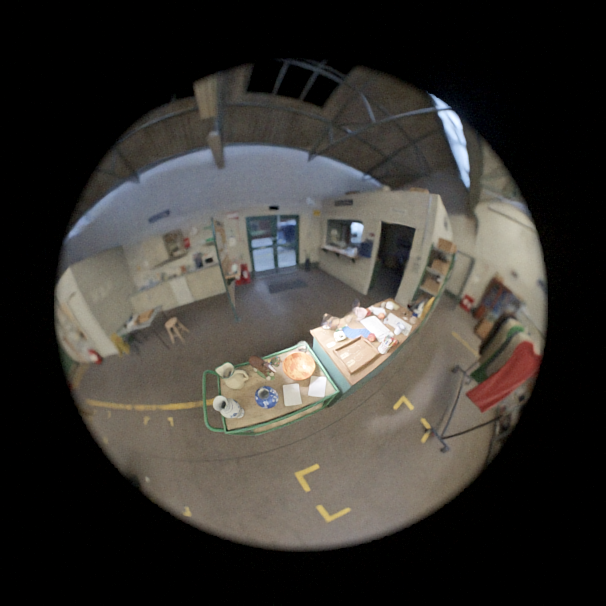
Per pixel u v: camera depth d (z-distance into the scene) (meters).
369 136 1.378
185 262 2.818
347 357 0.837
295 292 3.431
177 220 2.081
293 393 0.724
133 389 0.698
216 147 0.867
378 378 1.443
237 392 0.705
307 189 3.233
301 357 0.940
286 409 0.642
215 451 0.614
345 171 3.161
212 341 1.968
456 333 1.832
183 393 1.086
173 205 1.774
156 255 1.998
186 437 0.616
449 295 3.440
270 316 2.605
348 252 3.544
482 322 1.379
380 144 1.577
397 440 0.684
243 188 2.511
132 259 1.649
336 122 1.086
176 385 1.143
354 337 0.993
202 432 0.754
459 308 2.761
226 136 1.084
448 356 1.415
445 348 1.585
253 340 2.067
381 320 1.161
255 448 0.761
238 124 0.852
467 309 2.557
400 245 5.140
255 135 1.351
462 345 1.491
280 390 0.752
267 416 0.594
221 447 0.678
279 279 4.140
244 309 2.792
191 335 2.020
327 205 3.511
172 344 1.748
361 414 1.075
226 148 1.497
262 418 0.579
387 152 1.819
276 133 1.432
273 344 2.016
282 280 4.070
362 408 1.136
